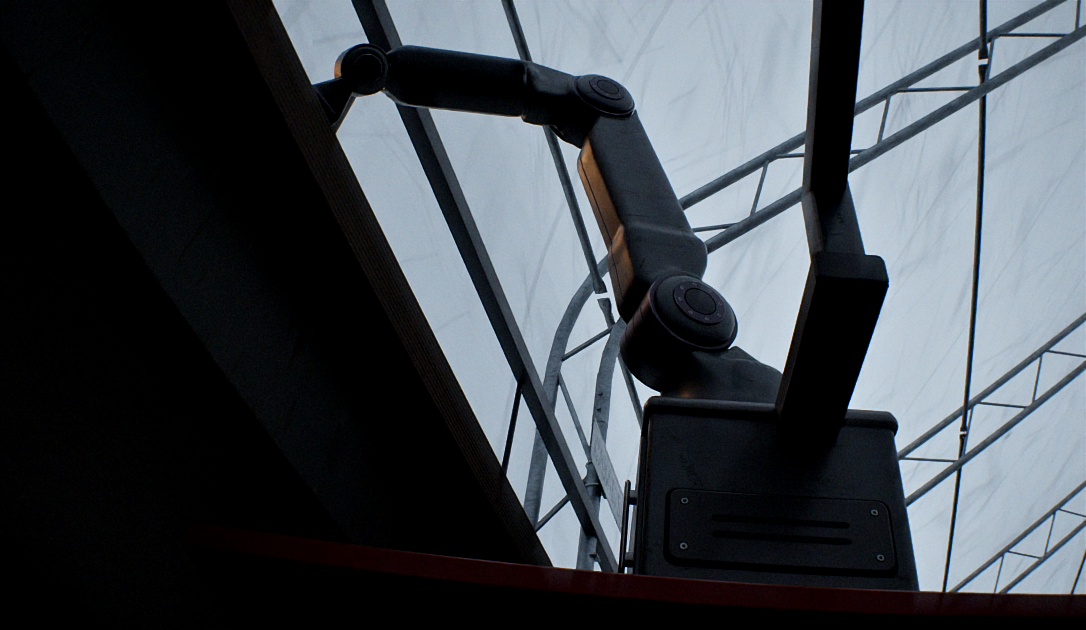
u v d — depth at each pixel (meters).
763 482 0.512
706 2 4.336
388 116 2.833
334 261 0.399
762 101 4.828
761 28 4.569
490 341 3.531
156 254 0.308
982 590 10.799
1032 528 10.348
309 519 0.405
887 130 5.405
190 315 0.323
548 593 0.301
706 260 0.757
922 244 6.185
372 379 0.453
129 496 0.576
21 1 0.251
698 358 0.659
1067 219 7.020
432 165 2.298
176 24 0.322
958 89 5.006
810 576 0.465
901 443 7.540
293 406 0.385
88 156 0.278
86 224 0.290
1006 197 6.406
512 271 3.908
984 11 4.915
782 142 5.048
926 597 0.294
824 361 0.492
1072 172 6.701
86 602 0.726
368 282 0.407
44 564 0.685
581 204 4.461
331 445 0.412
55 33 0.266
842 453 0.526
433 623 0.328
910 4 4.953
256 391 0.359
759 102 4.822
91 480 0.569
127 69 0.301
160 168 0.315
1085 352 8.548
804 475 0.515
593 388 4.885
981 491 9.004
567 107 0.884
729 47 4.538
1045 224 6.881
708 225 5.121
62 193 0.282
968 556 9.844
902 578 0.461
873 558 0.468
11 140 0.268
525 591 0.302
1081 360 8.598
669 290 0.690
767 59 4.693
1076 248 7.344
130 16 0.304
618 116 0.874
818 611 0.293
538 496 3.647
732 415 0.549
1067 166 6.617
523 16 3.802
